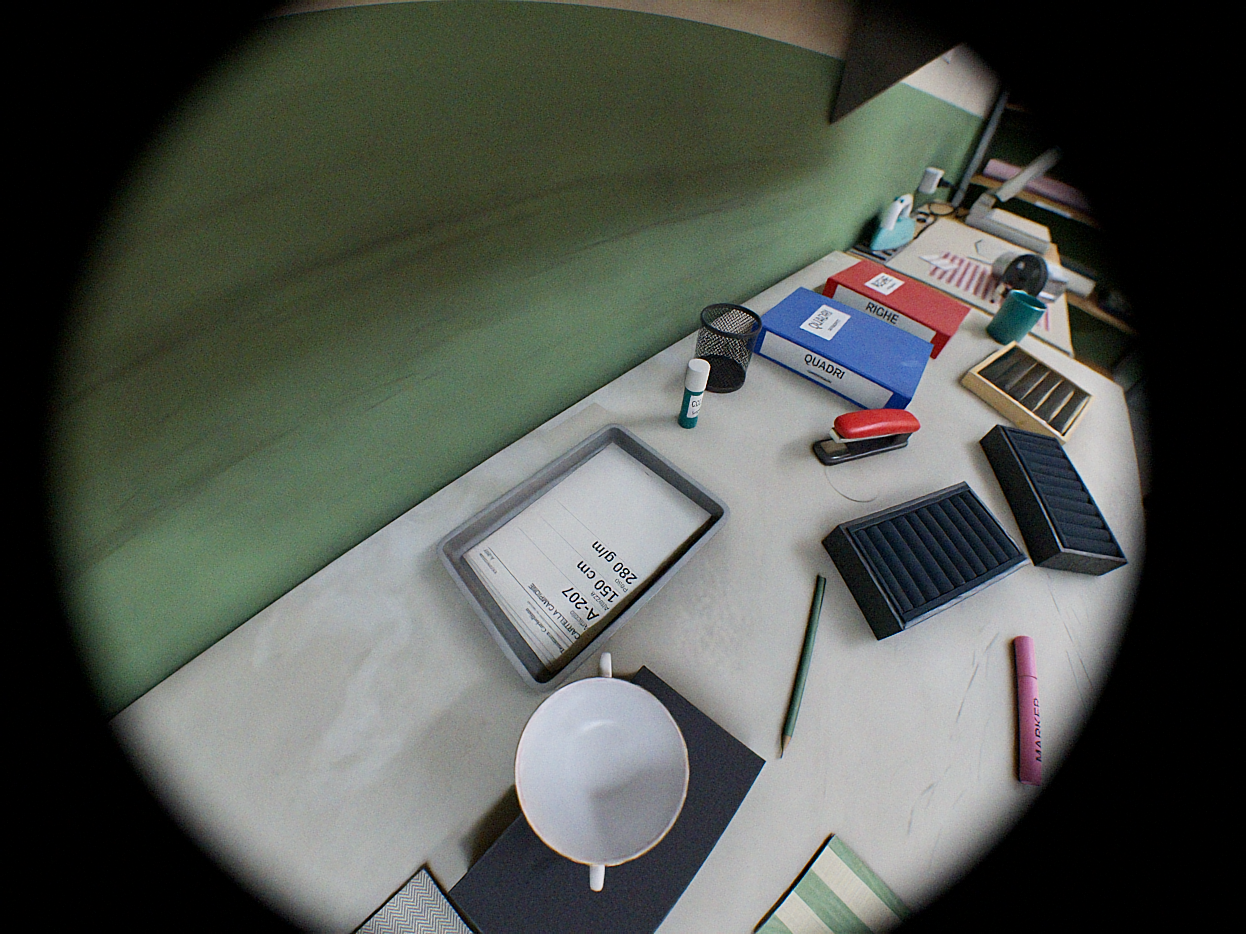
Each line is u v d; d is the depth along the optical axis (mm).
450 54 188
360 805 227
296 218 192
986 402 488
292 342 232
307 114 162
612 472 417
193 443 215
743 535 370
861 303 619
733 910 184
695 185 411
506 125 241
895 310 575
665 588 339
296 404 258
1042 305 538
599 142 298
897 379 447
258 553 298
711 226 480
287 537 313
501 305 340
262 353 221
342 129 179
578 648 301
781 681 281
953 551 300
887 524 323
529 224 307
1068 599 290
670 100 313
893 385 439
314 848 204
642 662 298
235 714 261
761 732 258
